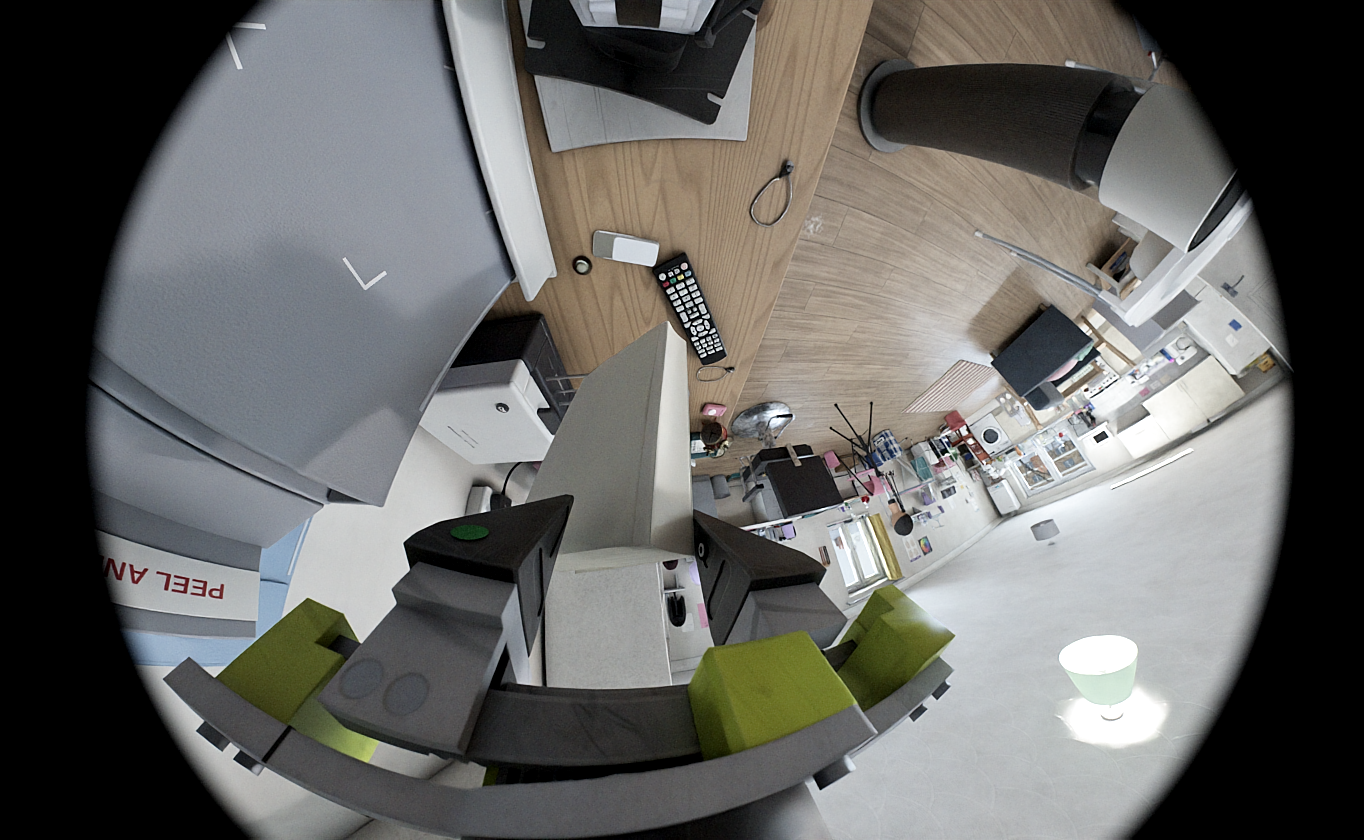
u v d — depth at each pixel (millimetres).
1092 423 1641
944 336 1450
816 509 1371
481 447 308
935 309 1217
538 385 310
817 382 1769
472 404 233
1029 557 1430
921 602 1955
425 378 101
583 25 57
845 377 1762
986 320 1309
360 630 125
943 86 210
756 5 65
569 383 420
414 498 256
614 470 106
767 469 1600
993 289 1051
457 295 121
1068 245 643
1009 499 3120
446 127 71
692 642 2267
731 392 543
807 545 3017
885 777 404
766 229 259
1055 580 866
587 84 111
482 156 98
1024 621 771
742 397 1797
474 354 246
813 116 150
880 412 2423
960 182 569
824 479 1522
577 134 145
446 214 96
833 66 106
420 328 94
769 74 119
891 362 1667
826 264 967
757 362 1499
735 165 195
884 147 517
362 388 63
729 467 3019
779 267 306
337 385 52
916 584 2561
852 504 3413
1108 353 1280
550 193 189
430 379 104
